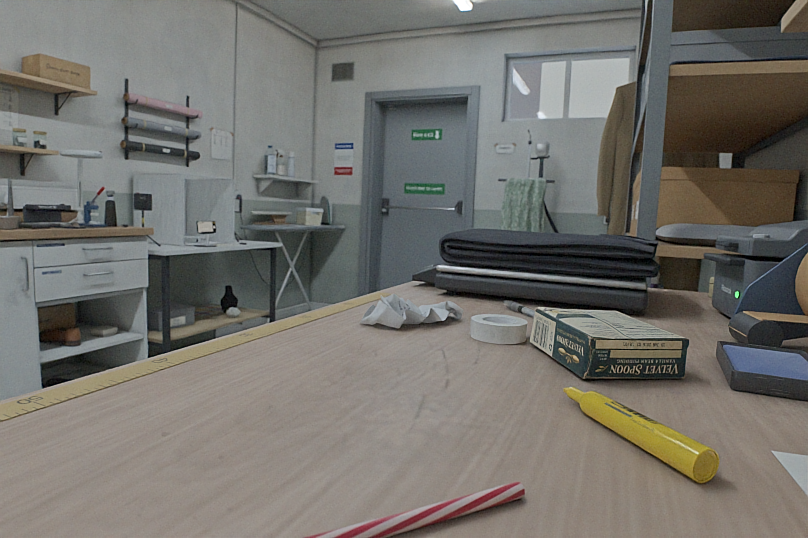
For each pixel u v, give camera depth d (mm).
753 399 352
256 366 387
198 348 425
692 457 233
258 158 4098
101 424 271
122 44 2876
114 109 2873
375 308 546
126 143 2885
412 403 326
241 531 187
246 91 3893
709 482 235
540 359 439
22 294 1959
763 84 984
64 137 2617
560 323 424
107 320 2657
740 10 1445
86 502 199
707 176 1316
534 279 705
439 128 4521
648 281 1023
